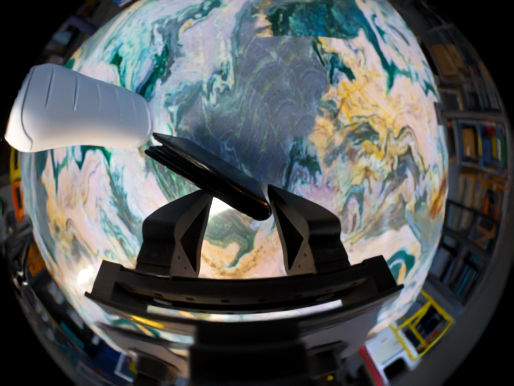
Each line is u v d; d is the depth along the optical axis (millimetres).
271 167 205
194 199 101
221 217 216
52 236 195
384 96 186
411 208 244
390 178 222
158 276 57
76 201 187
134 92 146
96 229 205
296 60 169
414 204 243
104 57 122
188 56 156
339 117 193
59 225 192
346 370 1566
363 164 213
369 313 269
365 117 195
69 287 247
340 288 64
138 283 52
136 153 184
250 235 226
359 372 1148
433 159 222
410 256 283
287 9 138
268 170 206
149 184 197
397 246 265
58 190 173
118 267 54
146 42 135
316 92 183
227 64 165
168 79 162
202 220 116
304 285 60
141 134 156
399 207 239
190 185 203
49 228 188
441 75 576
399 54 158
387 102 189
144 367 234
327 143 202
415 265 300
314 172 210
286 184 212
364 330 298
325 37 157
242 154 198
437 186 241
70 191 180
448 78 544
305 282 61
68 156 162
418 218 254
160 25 127
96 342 1030
